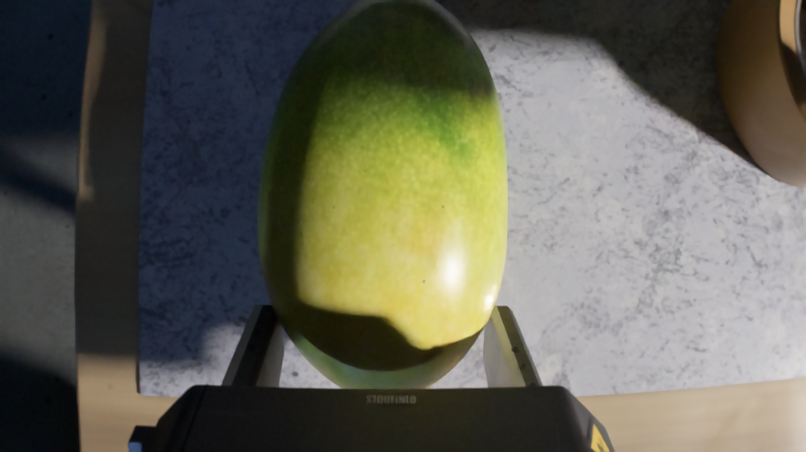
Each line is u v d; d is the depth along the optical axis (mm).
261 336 177
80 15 1053
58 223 1038
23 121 1038
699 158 243
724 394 242
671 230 241
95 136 226
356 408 130
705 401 241
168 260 225
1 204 1029
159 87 227
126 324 225
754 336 243
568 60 240
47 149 1041
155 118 227
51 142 1042
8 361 1020
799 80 197
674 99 243
